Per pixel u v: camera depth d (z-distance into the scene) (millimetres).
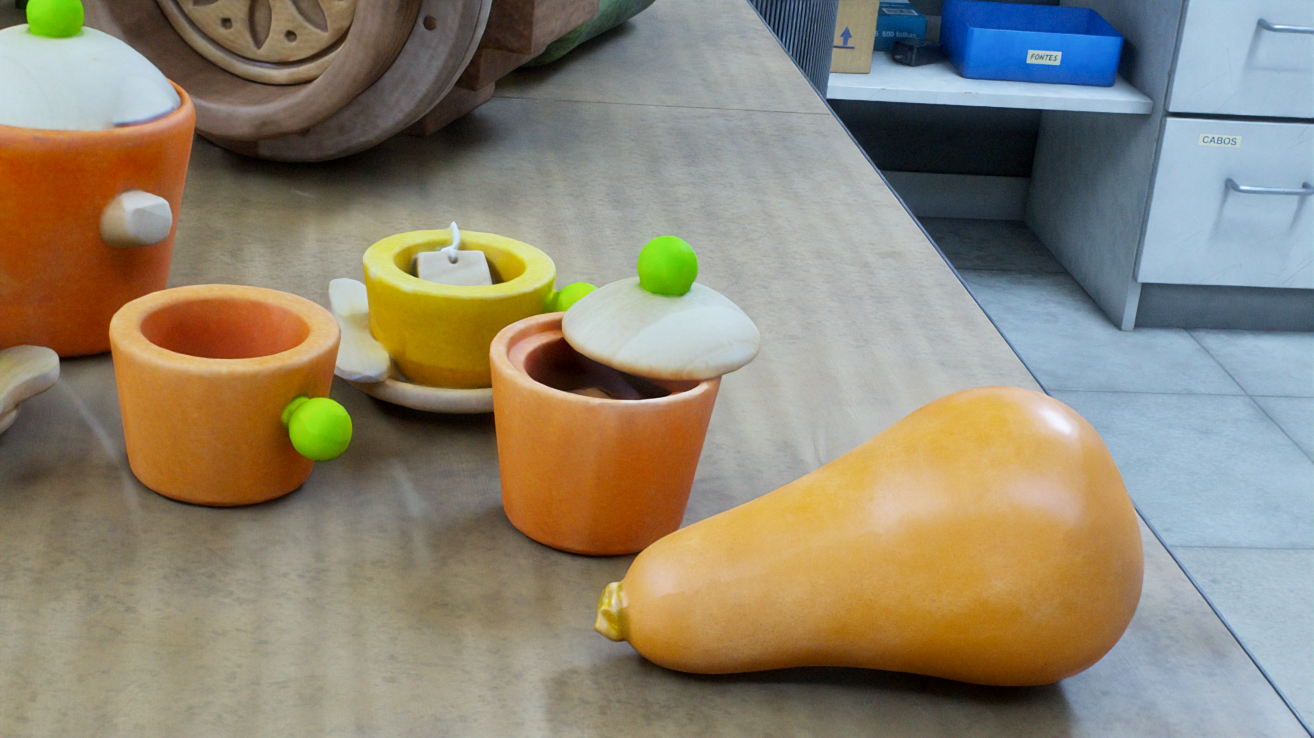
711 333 606
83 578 573
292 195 838
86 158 656
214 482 607
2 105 655
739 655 548
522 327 623
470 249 702
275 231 803
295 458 616
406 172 874
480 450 662
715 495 651
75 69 663
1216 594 2721
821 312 787
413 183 863
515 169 890
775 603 544
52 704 521
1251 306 3510
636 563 556
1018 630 538
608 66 1032
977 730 551
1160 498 2946
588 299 619
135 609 562
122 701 525
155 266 691
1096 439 551
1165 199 3382
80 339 683
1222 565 2792
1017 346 3368
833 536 544
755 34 1107
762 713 548
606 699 546
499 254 699
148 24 849
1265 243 3433
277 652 551
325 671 545
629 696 548
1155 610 615
